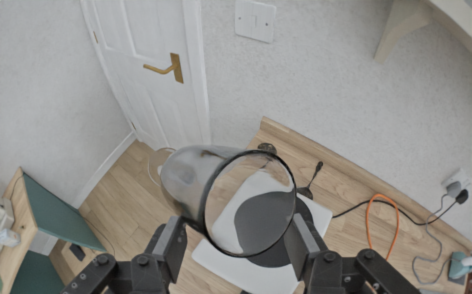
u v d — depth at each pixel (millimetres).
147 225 1200
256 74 446
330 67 324
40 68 561
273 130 527
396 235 345
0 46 235
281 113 493
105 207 1238
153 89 797
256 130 603
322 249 73
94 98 1059
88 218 1157
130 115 1299
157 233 89
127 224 1184
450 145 208
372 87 291
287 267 294
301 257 73
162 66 634
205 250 314
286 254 299
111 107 1243
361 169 436
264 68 420
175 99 750
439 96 186
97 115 1146
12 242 291
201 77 540
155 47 578
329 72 333
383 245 341
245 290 277
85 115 1040
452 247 252
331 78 340
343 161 451
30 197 541
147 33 542
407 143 302
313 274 54
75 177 1112
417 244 314
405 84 234
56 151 880
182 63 565
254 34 356
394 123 302
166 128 1037
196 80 562
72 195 1113
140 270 55
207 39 441
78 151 1081
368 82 290
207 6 361
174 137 1061
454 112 171
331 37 277
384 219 385
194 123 801
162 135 1155
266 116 533
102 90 1095
